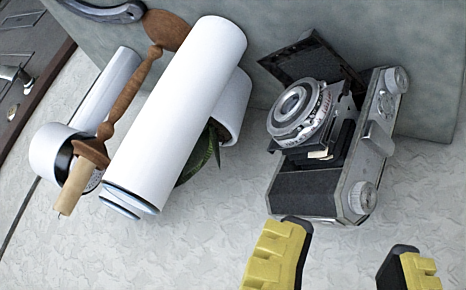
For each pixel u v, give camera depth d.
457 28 0.208
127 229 0.406
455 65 0.235
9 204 0.503
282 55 0.275
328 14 0.253
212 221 0.376
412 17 0.220
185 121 0.269
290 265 0.131
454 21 0.204
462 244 0.278
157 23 0.331
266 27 0.294
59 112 0.566
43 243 0.439
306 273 0.318
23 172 0.526
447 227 0.291
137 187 0.246
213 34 0.293
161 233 0.389
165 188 0.260
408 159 0.337
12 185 0.522
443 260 0.279
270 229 0.144
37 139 0.354
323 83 0.245
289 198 0.261
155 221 0.399
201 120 0.281
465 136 0.325
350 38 0.264
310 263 0.321
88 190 0.368
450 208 0.298
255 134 0.412
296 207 0.257
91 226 0.426
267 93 0.380
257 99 0.399
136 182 0.246
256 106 0.412
